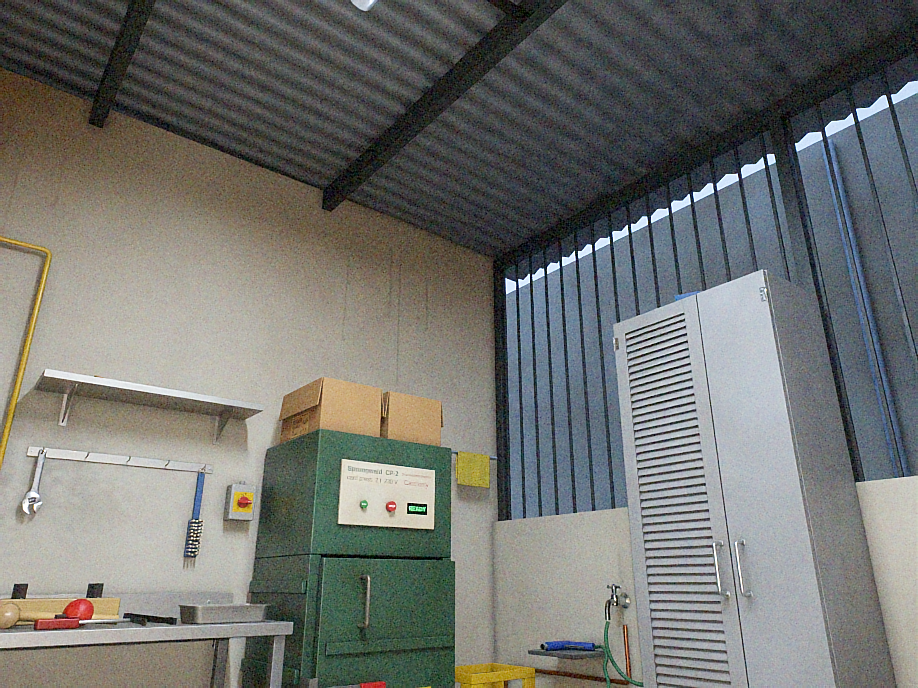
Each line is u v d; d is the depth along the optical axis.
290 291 2.937
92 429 2.304
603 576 2.691
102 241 2.497
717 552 1.949
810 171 5.699
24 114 2.448
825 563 1.768
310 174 3.117
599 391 7.053
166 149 2.756
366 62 2.459
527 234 3.569
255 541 2.545
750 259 5.972
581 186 3.157
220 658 2.305
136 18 2.106
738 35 2.310
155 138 2.740
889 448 4.675
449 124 2.742
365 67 2.480
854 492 1.997
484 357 3.563
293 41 2.357
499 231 3.559
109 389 2.226
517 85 2.554
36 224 2.372
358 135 2.854
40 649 2.051
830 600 1.731
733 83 2.501
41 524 2.139
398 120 2.703
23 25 2.321
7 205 2.331
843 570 1.820
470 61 2.340
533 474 7.572
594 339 7.271
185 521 2.409
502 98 2.624
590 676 2.617
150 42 2.386
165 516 2.373
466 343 3.509
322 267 3.076
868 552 1.945
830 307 5.316
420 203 3.295
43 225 2.385
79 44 2.408
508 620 3.059
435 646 2.306
